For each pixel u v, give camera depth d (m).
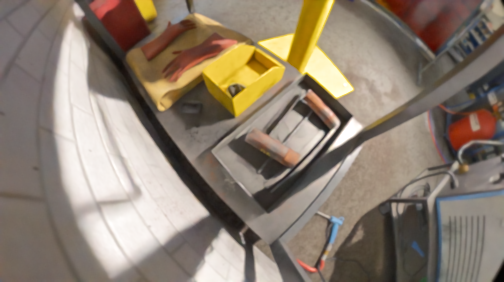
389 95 0.792
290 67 0.591
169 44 0.638
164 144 0.699
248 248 0.483
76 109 0.201
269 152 0.429
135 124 0.507
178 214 0.316
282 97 0.541
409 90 0.816
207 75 0.478
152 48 0.612
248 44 0.621
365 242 0.526
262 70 0.580
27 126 0.073
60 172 0.104
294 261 0.257
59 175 0.100
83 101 0.240
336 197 0.613
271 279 0.359
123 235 0.138
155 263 0.144
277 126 0.480
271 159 0.462
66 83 0.196
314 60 0.847
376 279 0.437
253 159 0.471
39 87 0.110
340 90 0.777
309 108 0.523
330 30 0.985
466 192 0.151
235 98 0.413
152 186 0.313
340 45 0.926
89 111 0.248
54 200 0.077
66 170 0.115
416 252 0.352
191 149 0.488
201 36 0.642
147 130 0.602
